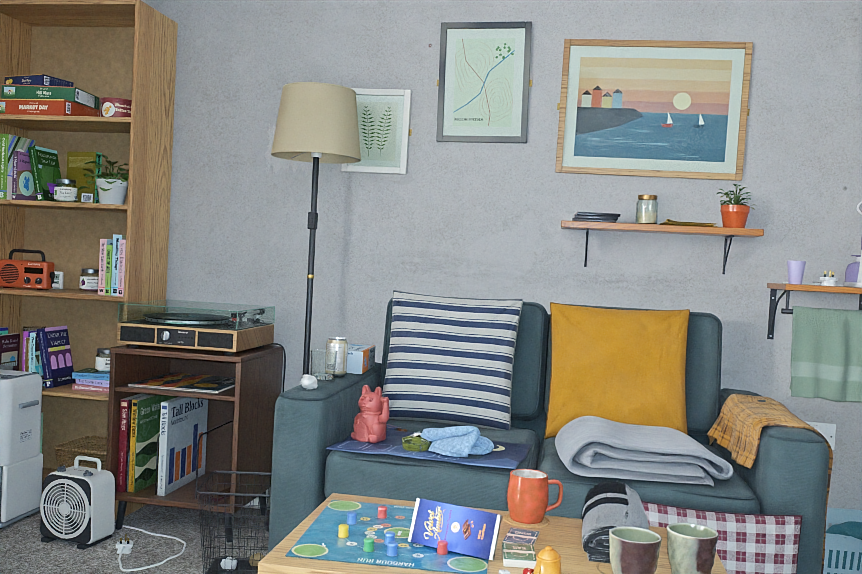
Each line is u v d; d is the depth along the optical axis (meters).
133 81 2.862
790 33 2.771
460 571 1.418
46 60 3.219
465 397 2.565
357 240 3.048
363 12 3.021
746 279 2.816
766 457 2.020
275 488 2.219
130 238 2.882
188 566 2.526
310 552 1.470
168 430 2.798
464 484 2.120
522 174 2.937
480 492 2.113
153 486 2.903
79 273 3.219
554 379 2.572
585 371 2.521
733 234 2.678
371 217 3.036
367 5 3.018
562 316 2.608
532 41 2.919
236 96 3.114
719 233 2.684
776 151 2.788
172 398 3.041
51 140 3.225
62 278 3.175
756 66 2.792
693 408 2.590
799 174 2.778
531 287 2.942
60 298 3.236
